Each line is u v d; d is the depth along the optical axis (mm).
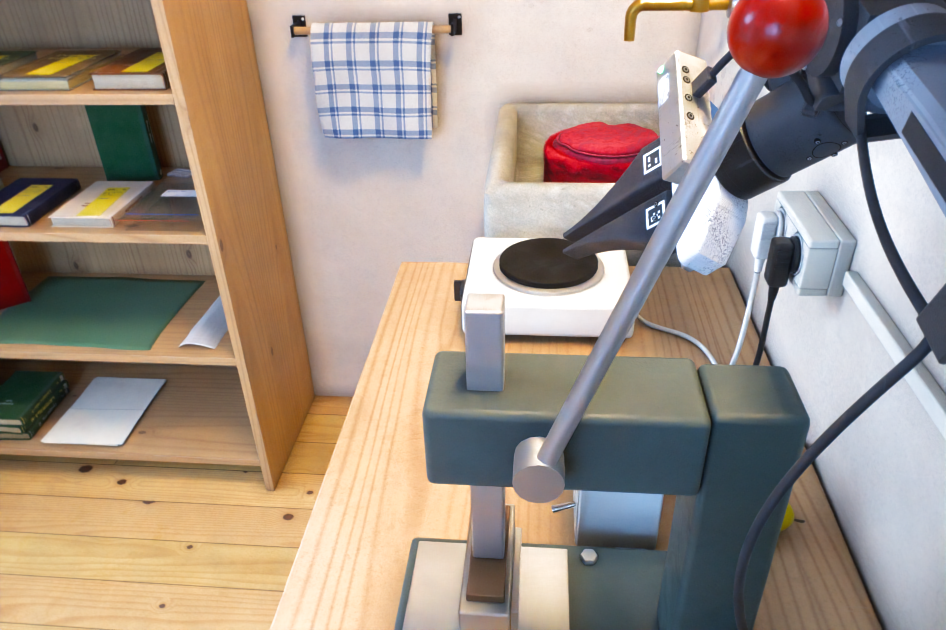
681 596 550
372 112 1633
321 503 814
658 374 495
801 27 297
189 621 1550
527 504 804
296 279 1978
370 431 913
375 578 728
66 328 1777
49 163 1853
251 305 1678
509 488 825
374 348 1064
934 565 594
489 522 551
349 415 940
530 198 1243
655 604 655
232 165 1555
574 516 769
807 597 696
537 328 1046
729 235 523
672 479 480
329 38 1563
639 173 588
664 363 506
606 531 738
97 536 1752
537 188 1242
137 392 2042
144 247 1957
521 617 637
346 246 1910
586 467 481
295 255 1939
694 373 496
